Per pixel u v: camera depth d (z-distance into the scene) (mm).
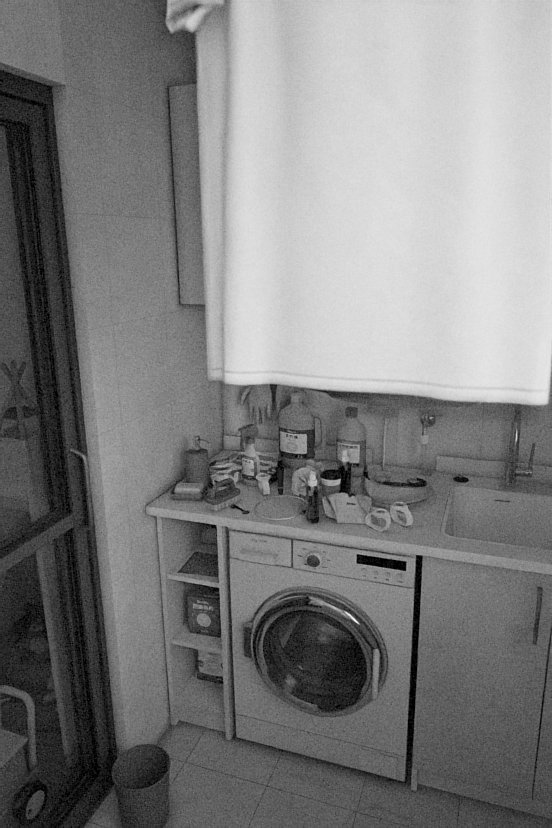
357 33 638
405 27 625
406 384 721
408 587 1856
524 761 1843
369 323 713
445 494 2087
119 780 1924
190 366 2252
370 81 645
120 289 1807
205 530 2354
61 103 1542
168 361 2100
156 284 1991
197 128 1964
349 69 649
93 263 1680
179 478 2237
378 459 2377
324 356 741
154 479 2071
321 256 710
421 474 2314
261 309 760
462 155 632
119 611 1930
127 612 1975
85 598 1847
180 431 2217
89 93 1612
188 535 2292
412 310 697
